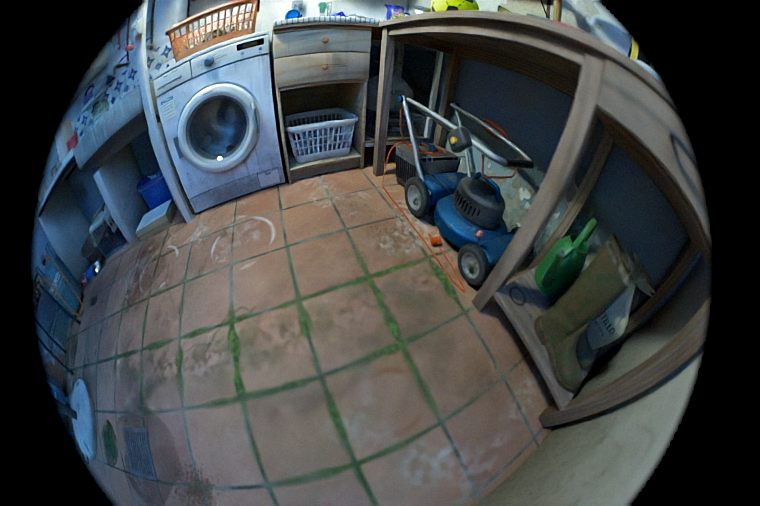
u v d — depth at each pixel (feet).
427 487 1.237
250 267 2.554
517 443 1.400
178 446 1.088
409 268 2.688
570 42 0.392
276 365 1.868
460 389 1.816
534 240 1.489
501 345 2.093
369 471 1.344
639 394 0.477
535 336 1.700
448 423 1.615
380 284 2.521
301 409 1.644
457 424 1.604
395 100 3.604
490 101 2.578
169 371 1.566
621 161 1.024
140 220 2.968
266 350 1.942
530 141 2.264
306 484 1.213
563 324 1.371
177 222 3.096
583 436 0.830
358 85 3.066
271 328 2.096
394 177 4.049
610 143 1.003
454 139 1.962
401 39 2.130
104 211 1.973
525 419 1.551
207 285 2.328
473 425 1.585
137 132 1.643
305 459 1.362
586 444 0.707
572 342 1.298
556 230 2.182
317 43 2.020
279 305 2.272
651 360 0.417
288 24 1.571
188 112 1.821
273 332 2.072
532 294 2.010
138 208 2.870
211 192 3.089
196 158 2.421
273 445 1.396
